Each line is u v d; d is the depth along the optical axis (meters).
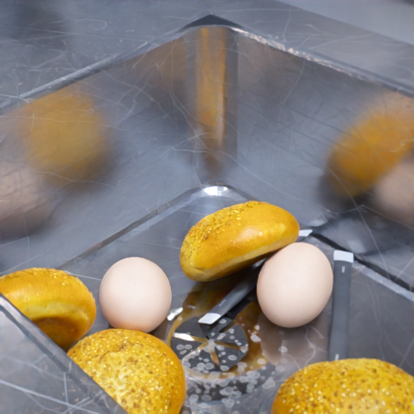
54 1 0.516
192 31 0.468
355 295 0.450
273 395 0.393
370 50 0.427
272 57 0.449
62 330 0.396
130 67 0.445
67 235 0.470
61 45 0.455
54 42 0.460
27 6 0.511
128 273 0.414
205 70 0.487
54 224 0.458
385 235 0.444
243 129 0.502
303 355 0.414
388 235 0.442
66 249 0.475
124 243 0.502
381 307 0.440
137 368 0.368
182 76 0.481
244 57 0.469
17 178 0.421
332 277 0.426
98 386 0.241
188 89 0.490
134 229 0.511
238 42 0.467
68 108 0.425
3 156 0.407
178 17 0.481
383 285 0.455
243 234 0.410
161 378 0.370
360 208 0.450
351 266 0.464
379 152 0.418
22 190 0.428
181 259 0.440
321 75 0.426
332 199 0.466
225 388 0.396
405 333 0.423
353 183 0.445
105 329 0.438
